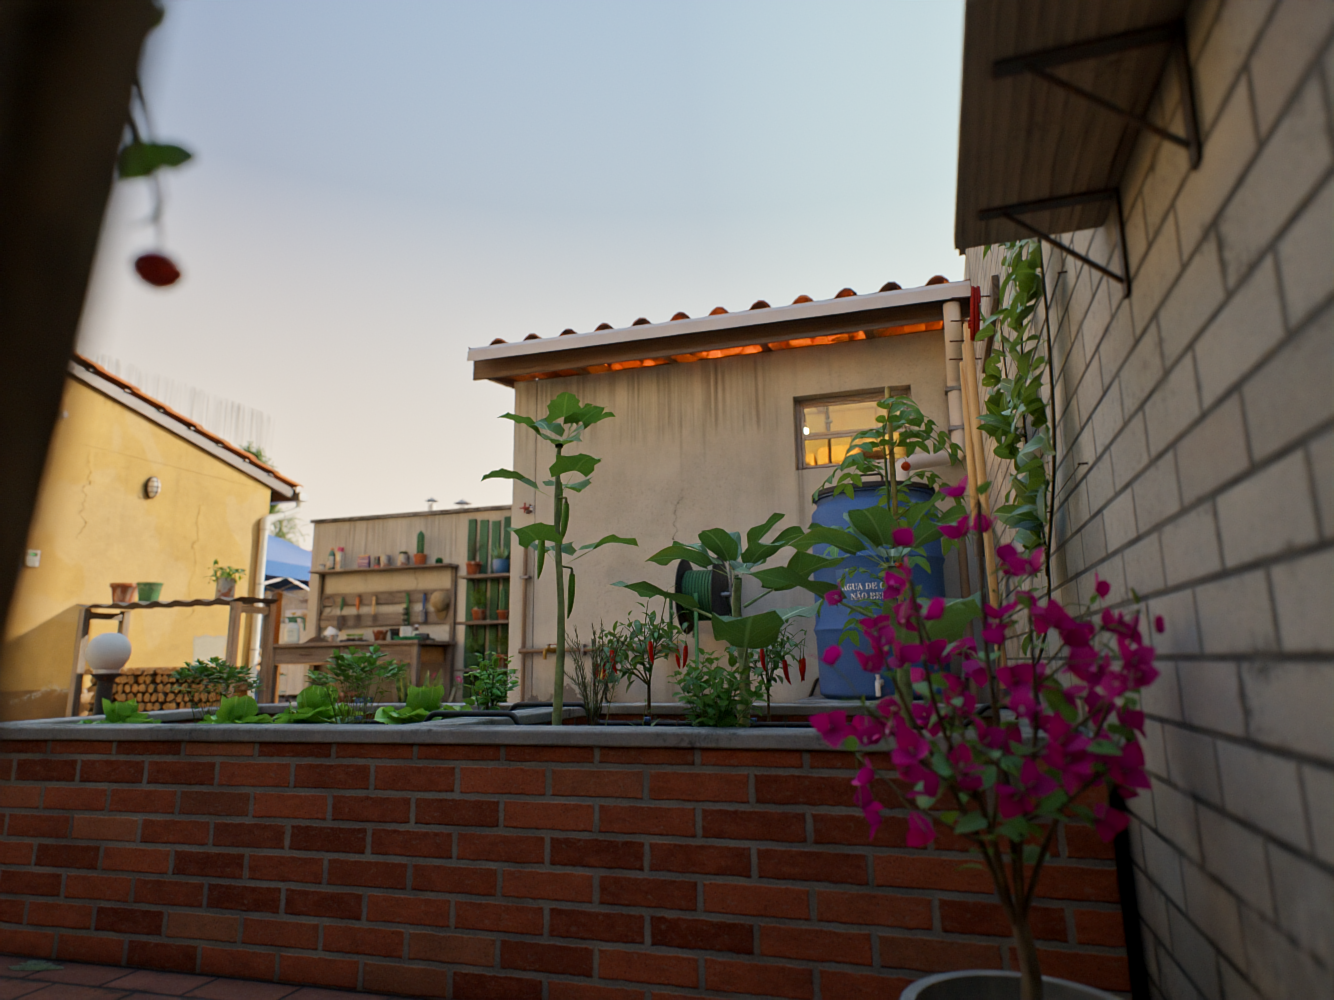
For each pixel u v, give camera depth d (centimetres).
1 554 14.9
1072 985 105.8
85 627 565.8
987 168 104.5
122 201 17.8
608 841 156.0
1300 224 60.2
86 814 193.9
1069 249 110.4
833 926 141.8
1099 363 128.1
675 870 151.3
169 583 793.6
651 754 156.4
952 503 407.6
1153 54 85.7
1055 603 94.1
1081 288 137.7
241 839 180.2
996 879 99.6
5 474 15.0
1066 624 93.9
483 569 743.3
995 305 268.9
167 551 793.9
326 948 169.6
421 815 168.5
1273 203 64.3
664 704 255.1
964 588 364.4
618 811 156.4
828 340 489.0
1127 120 82.1
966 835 101.7
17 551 15.1
